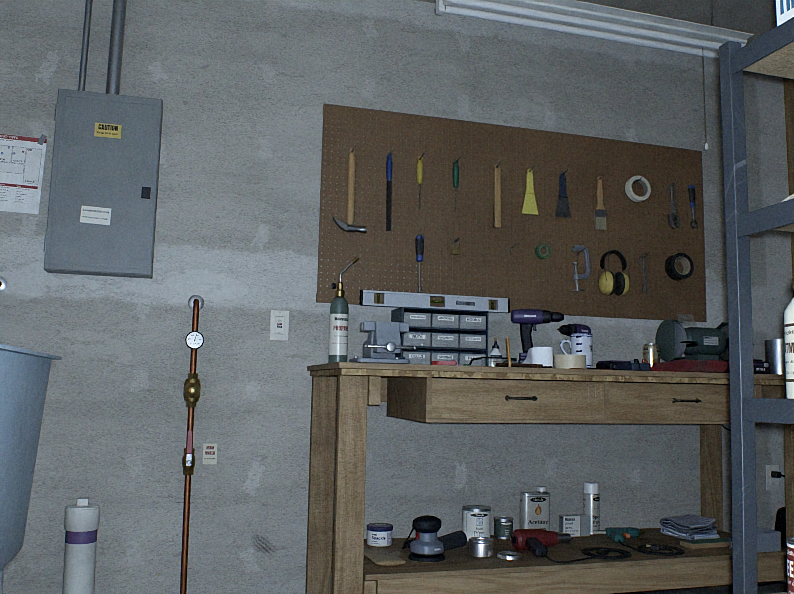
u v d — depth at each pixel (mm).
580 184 3260
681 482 3276
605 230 3271
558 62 3324
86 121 2665
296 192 2945
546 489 2950
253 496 2783
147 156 2710
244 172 2897
